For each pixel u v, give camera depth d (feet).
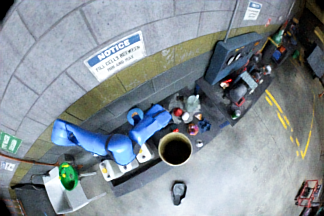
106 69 1.626
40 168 2.069
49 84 1.072
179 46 2.163
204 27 1.983
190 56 2.661
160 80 2.833
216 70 3.237
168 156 2.929
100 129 2.955
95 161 4.946
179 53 2.355
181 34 1.896
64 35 0.780
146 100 3.234
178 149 3.119
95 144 0.990
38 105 1.084
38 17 0.329
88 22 0.878
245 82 3.538
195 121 3.455
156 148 3.176
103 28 1.070
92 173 4.827
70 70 1.203
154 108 1.651
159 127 1.524
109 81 1.889
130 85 2.338
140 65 2.040
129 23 1.224
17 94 0.620
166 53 2.149
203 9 1.529
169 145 3.186
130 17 1.151
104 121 2.782
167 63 2.435
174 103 3.734
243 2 1.570
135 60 1.846
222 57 2.699
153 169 2.962
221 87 3.896
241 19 2.196
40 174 2.055
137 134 1.198
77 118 2.027
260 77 4.013
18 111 0.742
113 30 1.181
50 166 2.482
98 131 2.967
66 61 1.059
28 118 1.002
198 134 3.290
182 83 3.654
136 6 1.047
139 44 1.611
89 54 1.241
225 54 2.537
